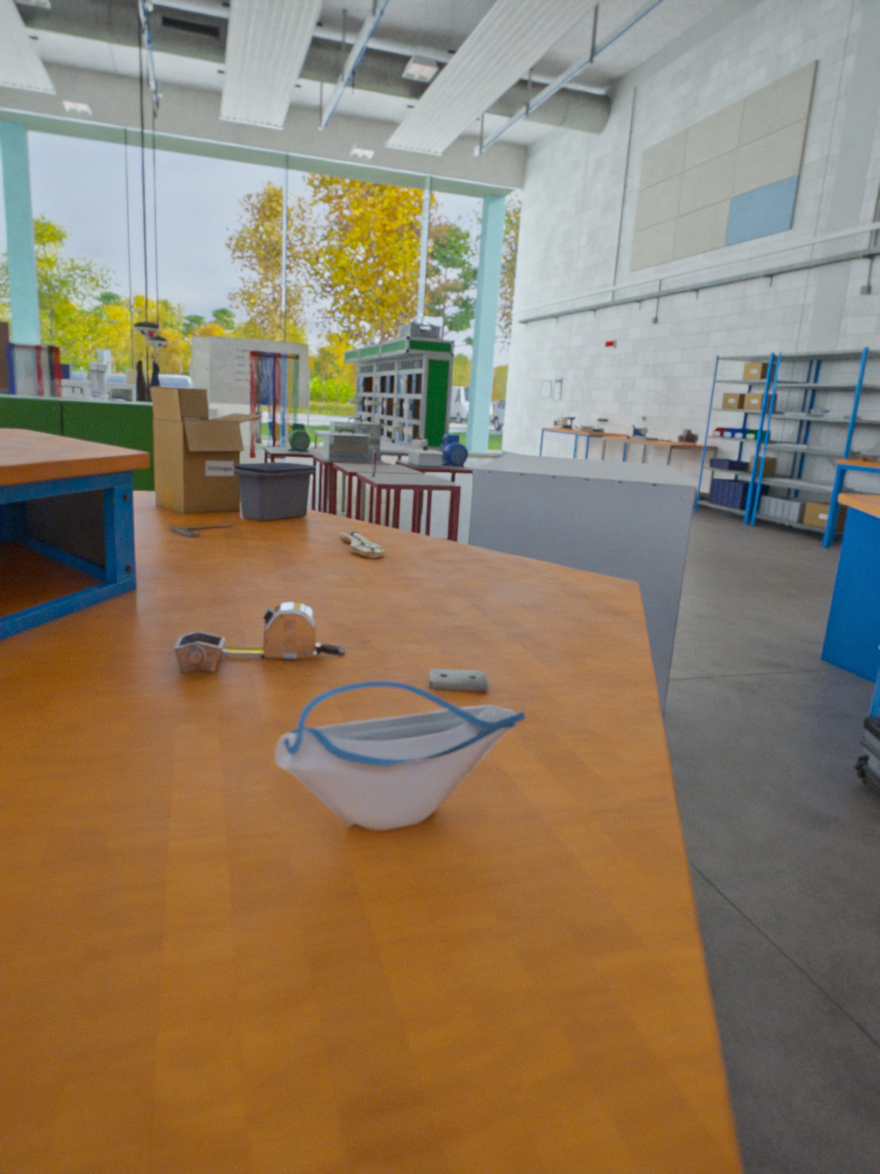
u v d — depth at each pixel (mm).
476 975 447
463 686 886
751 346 9754
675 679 3568
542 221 15548
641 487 2427
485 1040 401
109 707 783
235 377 14026
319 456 5771
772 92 9295
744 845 2204
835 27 8415
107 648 956
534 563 1643
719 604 5061
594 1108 366
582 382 14025
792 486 8339
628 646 1097
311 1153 336
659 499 2422
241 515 2033
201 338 14336
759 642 4245
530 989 438
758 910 1914
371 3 10731
